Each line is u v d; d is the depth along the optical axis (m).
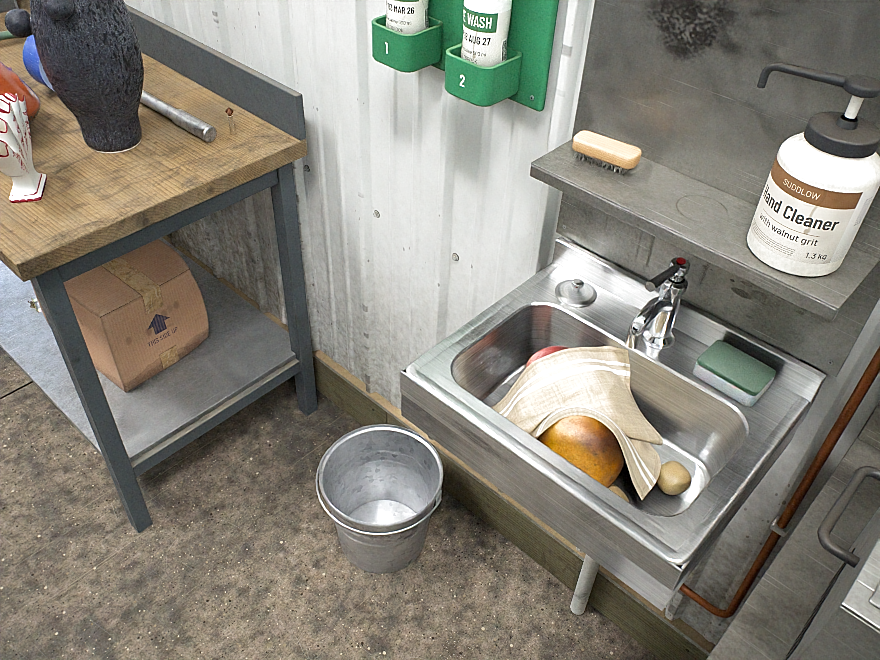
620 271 1.222
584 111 1.137
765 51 0.917
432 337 1.710
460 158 1.400
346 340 2.032
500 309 1.216
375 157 1.571
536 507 1.037
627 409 1.138
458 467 1.900
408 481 1.910
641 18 1.005
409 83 1.397
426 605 1.771
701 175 1.055
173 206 1.451
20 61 1.843
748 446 1.027
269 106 1.626
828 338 1.041
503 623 1.746
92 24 1.355
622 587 1.657
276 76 1.674
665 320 1.138
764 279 0.915
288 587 1.791
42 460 2.031
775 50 0.909
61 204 1.406
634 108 1.076
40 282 1.355
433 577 1.824
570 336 1.237
